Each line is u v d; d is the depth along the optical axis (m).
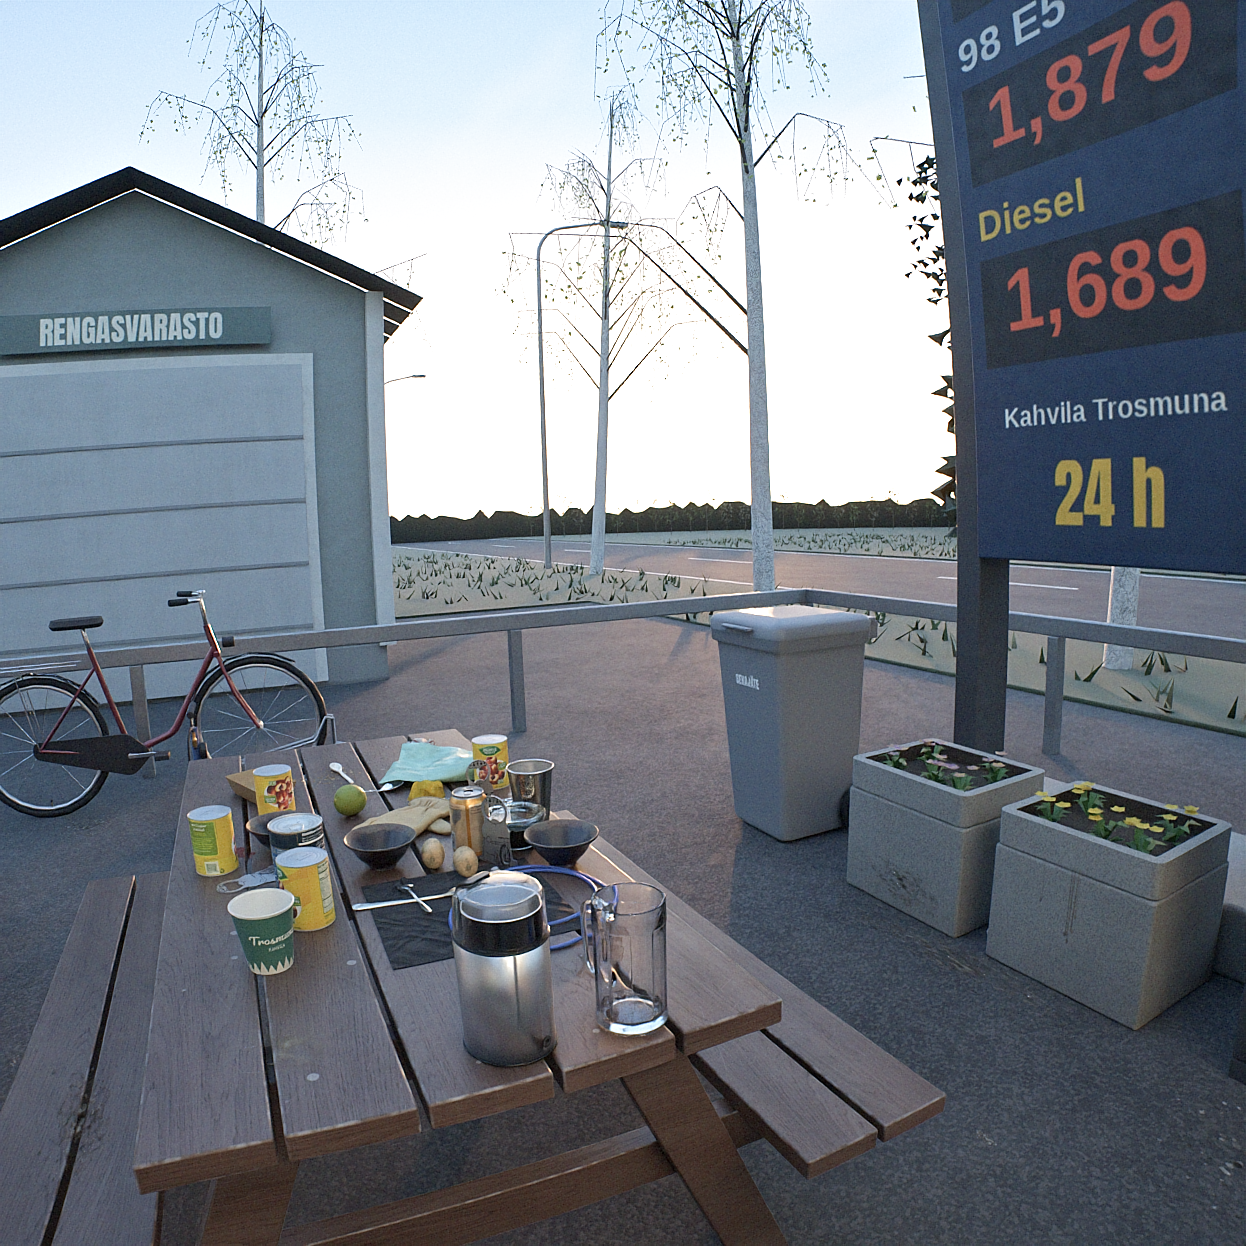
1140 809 2.100
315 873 1.118
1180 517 2.148
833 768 3.198
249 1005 0.917
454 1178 1.470
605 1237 1.316
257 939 0.976
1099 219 2.246
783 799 3.126
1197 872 1.788
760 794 3.254
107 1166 0.949
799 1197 1.387
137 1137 0.669
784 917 2.573
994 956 2.178
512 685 5.026
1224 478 2.007
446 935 1.112
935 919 2.396
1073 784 2.293
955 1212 1.302
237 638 4.321
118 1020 1.296
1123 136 2.115
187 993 0.932
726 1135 1.100
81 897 2.675
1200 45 1.869
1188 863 1.758
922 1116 1.077
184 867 1.324
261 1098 0.744
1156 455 2.198
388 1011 0.942
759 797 3.264
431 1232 0.956
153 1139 0.668
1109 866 1.830
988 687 2.991
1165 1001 1.800
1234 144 1.834
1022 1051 1.753
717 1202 1.110
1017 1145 1.449
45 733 5.081
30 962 2.197
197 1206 1.344
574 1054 0.839
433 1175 1.476
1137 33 2.013
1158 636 3.444
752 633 3.105
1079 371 2.410
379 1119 0.730
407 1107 0.746
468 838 1.367
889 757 2.776
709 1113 1.082
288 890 1.110
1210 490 2.051
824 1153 1.002
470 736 4.969
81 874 2.873
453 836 1.380
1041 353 2.536
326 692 6.366
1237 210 1.857
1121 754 3.929
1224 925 1.912
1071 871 1.942
